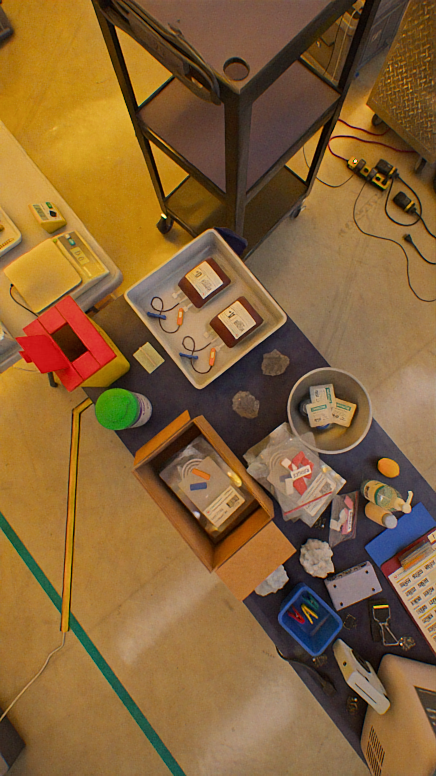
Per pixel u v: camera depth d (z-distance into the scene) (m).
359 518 0.935
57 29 1.937
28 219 1.016
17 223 1.014
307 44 0.787
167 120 1.145
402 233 1.839
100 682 1.536
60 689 1.529
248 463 0.889
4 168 1.034
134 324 0.985
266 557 0.769
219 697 1.541
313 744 1.528
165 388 0.965
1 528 1.604
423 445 1.703
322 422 0.935
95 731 1.512
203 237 0.963
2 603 1.566
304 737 1.530
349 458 0.954
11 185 1.028
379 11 1.669
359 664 0.820
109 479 1.644
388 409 1.721
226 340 0.965
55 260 0.942
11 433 1.659
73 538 1.607
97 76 1.907
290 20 0.758
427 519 0.933
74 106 1.881
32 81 1.893
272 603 0.903
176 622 1.575
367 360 1.749
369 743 0.819
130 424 0.798
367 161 1.886
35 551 1.596
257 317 0.962
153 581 1.594
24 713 1.514
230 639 1.572
